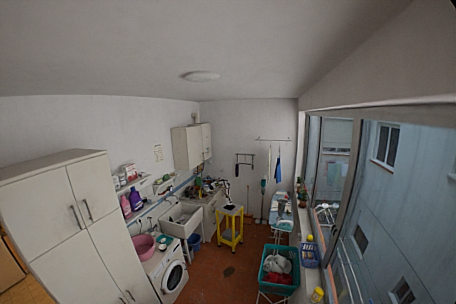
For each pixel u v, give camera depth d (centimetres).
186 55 70.2
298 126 272.1
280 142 295.7
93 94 122.3
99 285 78.5
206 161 357.1
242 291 181.1
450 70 13.2
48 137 88.7
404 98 28.6
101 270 82.8
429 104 27.6
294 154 292.2
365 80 48.6
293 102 270.4
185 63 82.1
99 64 61.2
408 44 22.8
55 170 62.3
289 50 64.4
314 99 143.4
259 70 101.7
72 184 71.7
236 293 178.5
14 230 38.8
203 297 173.1
